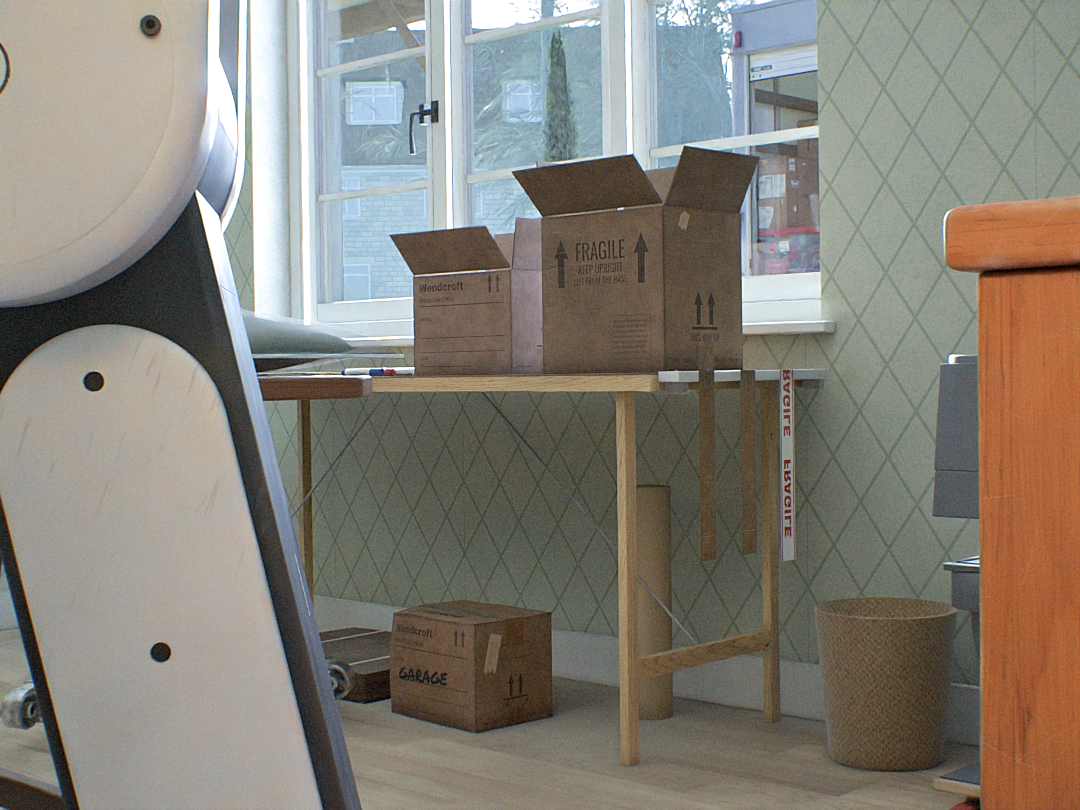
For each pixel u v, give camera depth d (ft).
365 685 11.771
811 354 11.000
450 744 10.458
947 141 10.236
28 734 10.883
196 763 1.857
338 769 1.958
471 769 9.787
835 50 10.805
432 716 11.105
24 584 1.834
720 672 11.547
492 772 9.706
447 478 13.583
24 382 1.827
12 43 1.713
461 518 13.474
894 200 10.517
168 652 1.856
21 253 1.718
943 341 10.291
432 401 13.691
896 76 10.483
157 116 1.732
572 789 9.282
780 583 11.223
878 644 9.484
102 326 1.842
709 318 10.282
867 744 9.583
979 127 10.076
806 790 9.175
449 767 9.844
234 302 2.118
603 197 10.203
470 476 13.386
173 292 1.882
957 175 10.193
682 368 10.086
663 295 9.959
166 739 1.852
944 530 10.317
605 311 10.306
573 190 10.306
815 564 11.016
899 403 10.528
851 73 10.722
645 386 9.514
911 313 10.449
